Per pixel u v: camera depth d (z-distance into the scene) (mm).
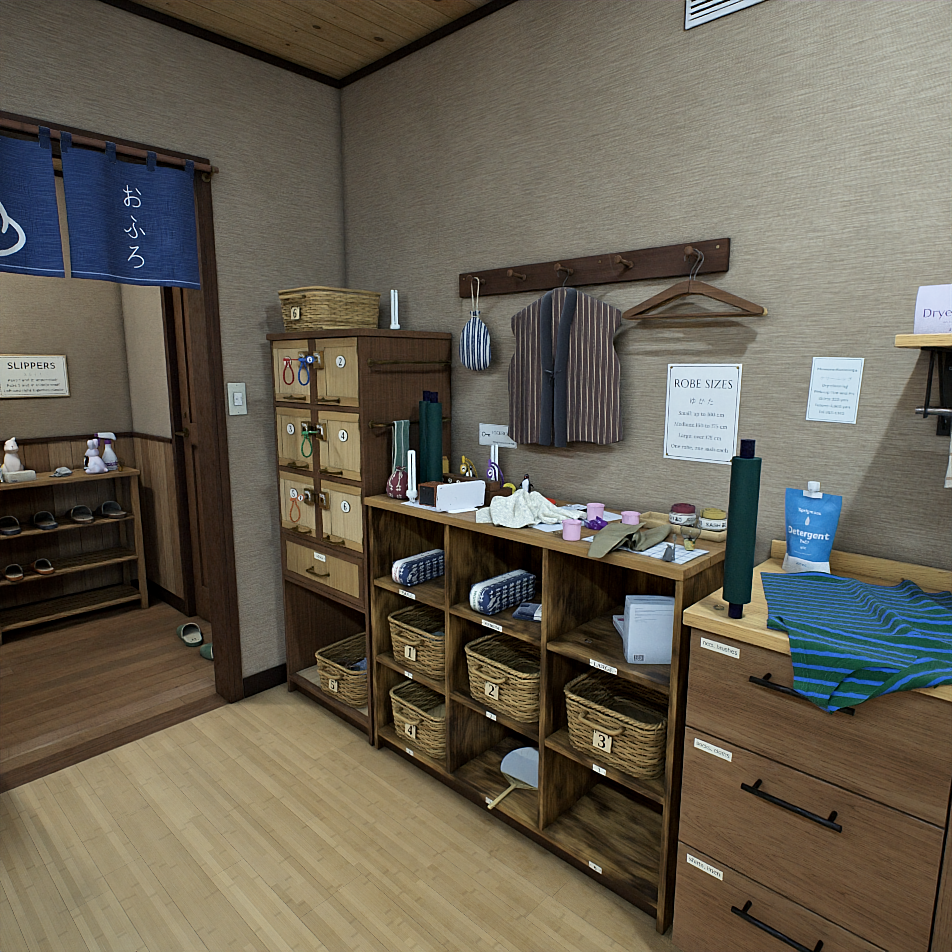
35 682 2716
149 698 2585
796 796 1176
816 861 1165
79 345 3422
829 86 1422
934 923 1047
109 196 1989
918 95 1317
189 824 1876
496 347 2179
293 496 2425
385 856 1755
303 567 2435
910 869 1061
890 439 1424
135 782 2065
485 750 2101
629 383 1850
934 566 1396
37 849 1779
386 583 2096
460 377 2313
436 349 2265
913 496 1407
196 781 2070
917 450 1392
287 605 2573
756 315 1544
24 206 1846
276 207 2447
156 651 3009
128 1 2003
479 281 2139
